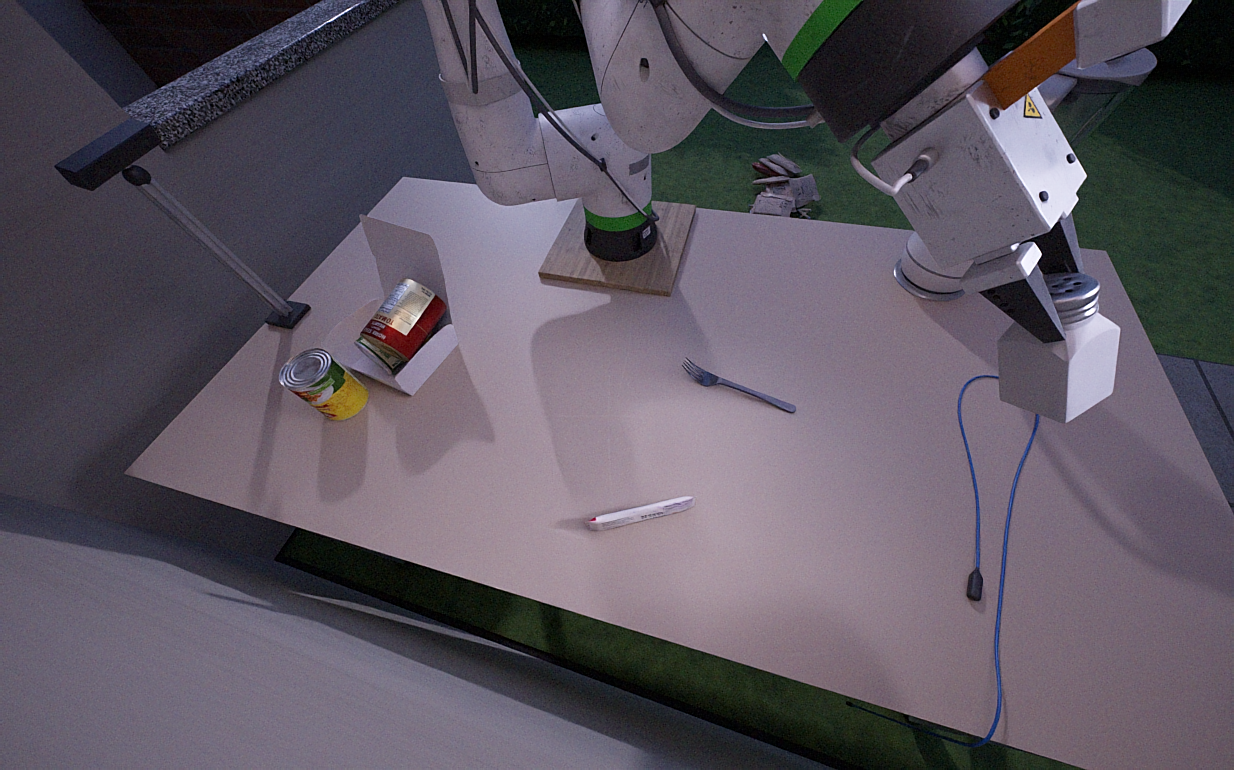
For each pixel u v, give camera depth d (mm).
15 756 164
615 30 301
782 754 944
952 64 228
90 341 876
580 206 961
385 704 369
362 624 737
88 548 582
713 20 265
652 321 781
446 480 635
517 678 735
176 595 494
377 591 1320
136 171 591
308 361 650
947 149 242
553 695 692
